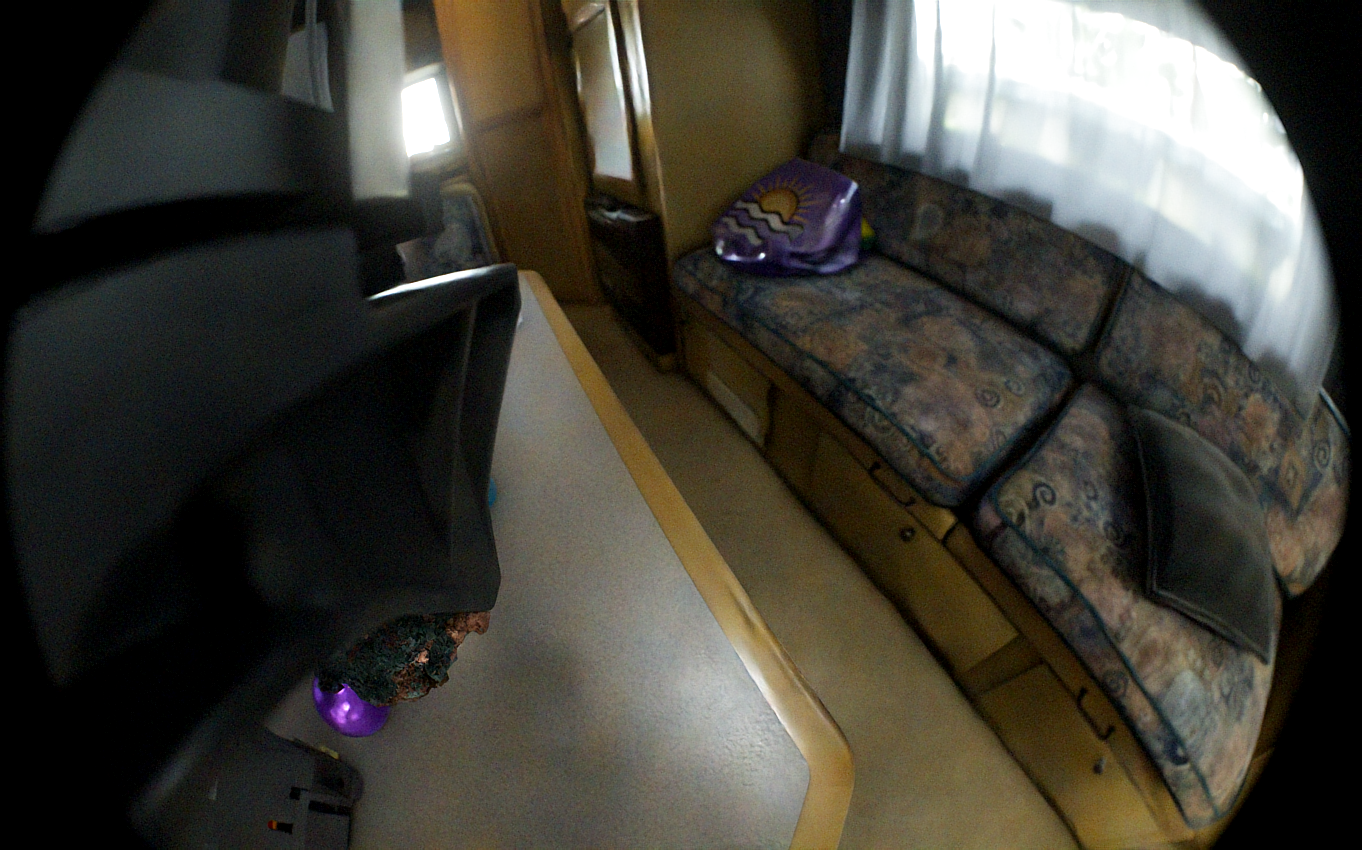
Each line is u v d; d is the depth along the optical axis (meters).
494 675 0.170
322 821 0.082
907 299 0.840
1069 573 0.368
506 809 0.121
